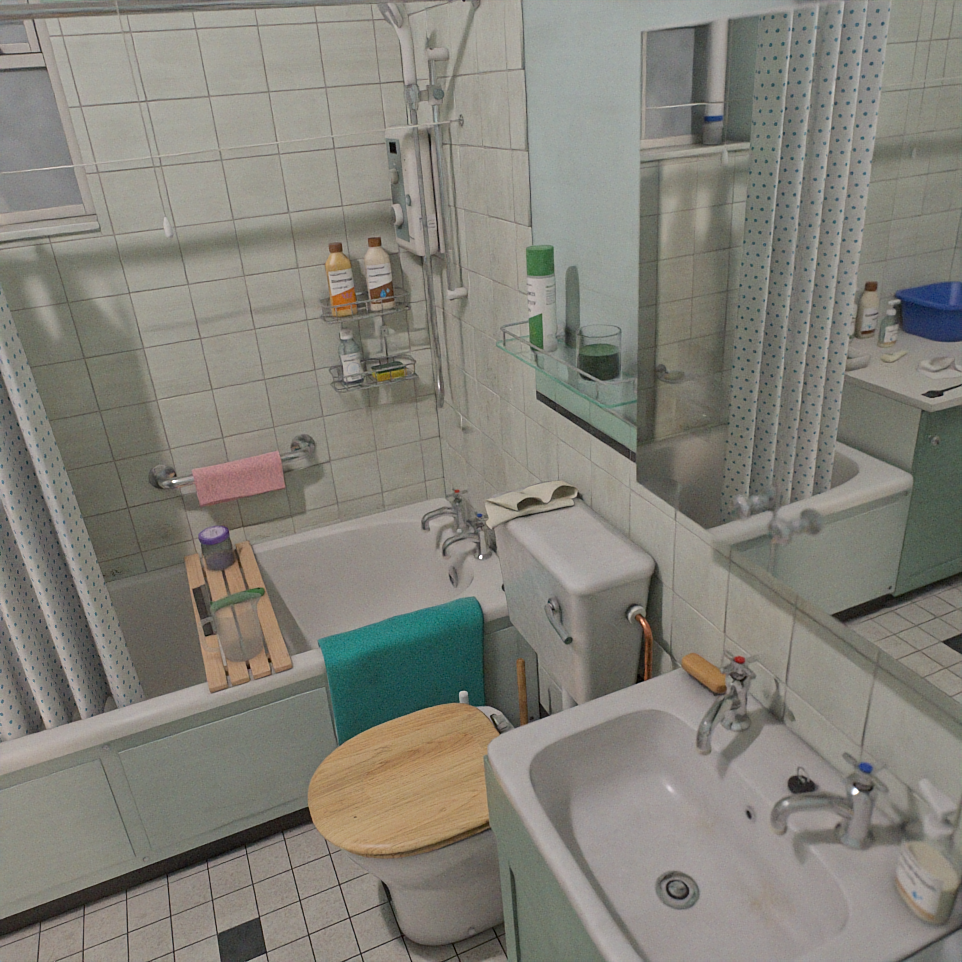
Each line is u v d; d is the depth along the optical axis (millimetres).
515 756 1298
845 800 1091
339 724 2112
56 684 1971
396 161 2195
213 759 2033
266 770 2109
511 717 2384
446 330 2414
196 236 2205
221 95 2105
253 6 1575
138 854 2055
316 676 2065
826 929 1092
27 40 2049
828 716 1222
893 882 1054
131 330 2229
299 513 2633
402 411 2639
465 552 2457
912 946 978
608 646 1615
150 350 2268
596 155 1467
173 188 2140
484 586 2282
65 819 1933
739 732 1309
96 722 1890
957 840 1045
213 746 2018
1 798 1848
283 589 2629
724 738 1300
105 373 2244
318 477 2610
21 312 2110
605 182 1461
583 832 1325
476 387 2291
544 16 1521
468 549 2470
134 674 2017
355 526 2654
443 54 1931
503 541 1833
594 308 1600
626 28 1302
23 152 2130
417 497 2782
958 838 1042
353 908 2023
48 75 2089
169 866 2145
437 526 2623
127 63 1999
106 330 2205
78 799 1926
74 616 1971
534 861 1210
